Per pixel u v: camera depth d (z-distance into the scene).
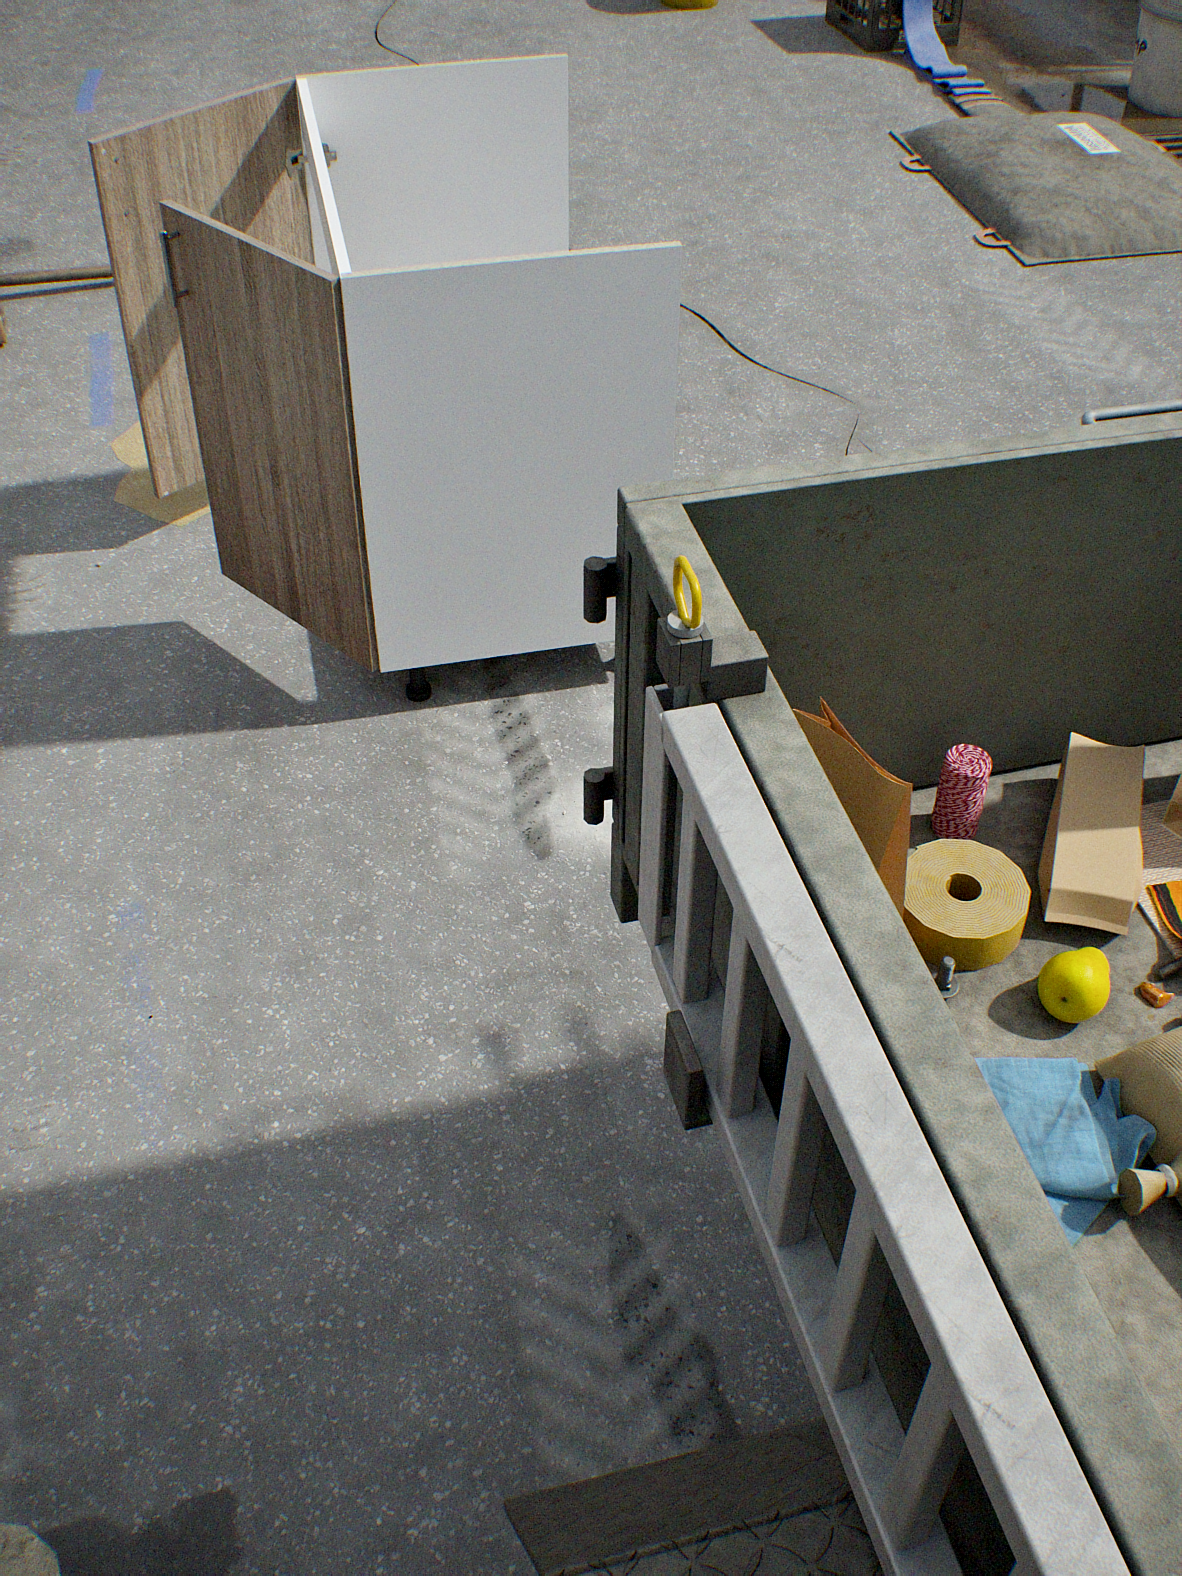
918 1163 0.920
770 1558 1.054
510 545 2.566
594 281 2.285
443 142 2.882
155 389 2.891
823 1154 1.266
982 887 1.584
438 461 2.430
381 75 2.772
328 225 2.331
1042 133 4.338
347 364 2.293
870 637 1.580
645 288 2.311
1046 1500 0.778
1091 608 1.636
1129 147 4.296
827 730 1.449
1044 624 1.633
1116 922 1.576
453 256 3.041
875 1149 0.926
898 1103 0.949
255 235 2.863
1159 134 4.686
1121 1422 0.811
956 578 1.558
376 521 2.477
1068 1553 0.758
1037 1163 1.398
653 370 2.407
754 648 1.198
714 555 1.459
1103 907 1.576
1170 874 1.660
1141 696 1.750
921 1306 0.861
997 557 1.553
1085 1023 1.526
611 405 2.432
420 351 2.298
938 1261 0.875
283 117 2.769
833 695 1.621
